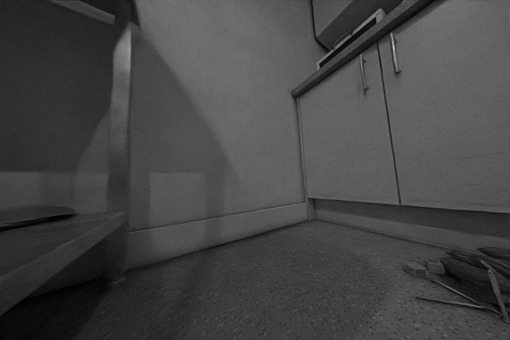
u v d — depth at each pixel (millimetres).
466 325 216
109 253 330
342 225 712
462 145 386
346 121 643
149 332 226
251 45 749
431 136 432
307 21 1076
